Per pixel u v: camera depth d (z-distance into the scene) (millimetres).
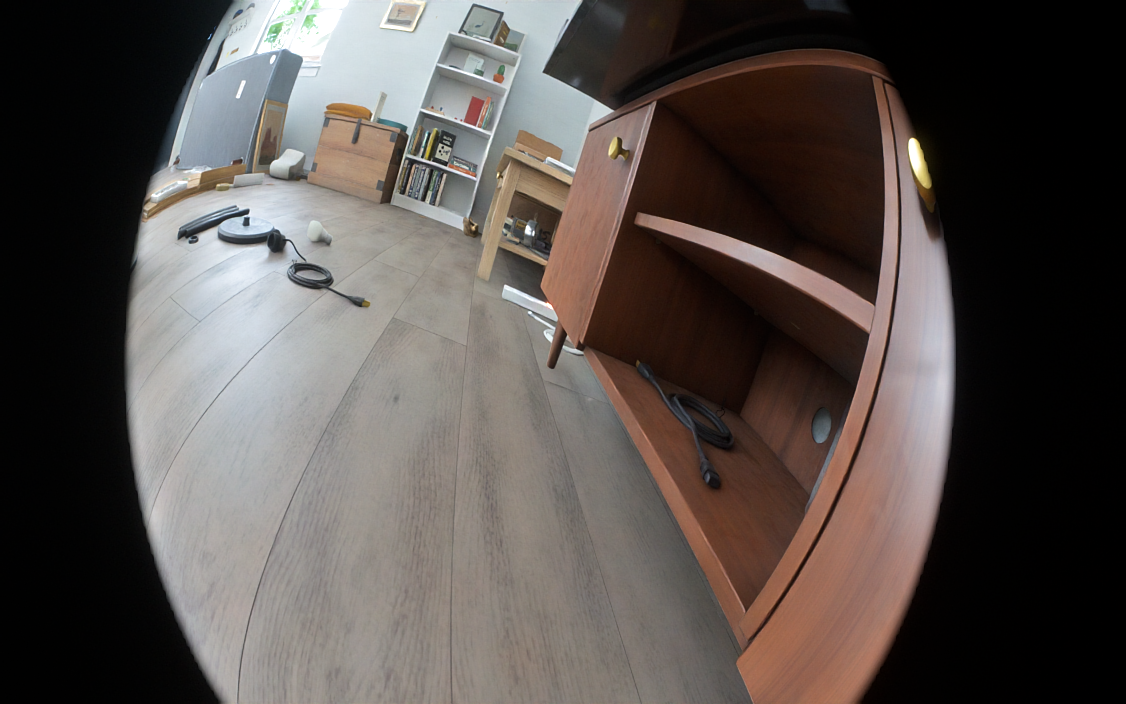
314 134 2249
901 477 69
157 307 234
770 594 145
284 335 473
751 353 610
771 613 141
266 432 304
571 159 2746
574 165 2736
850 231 319
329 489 308
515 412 634
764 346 612
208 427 234
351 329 607
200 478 182
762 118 296
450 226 2448
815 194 340
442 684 206
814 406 455
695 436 389
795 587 127
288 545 224
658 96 437
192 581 96
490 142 2334
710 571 218
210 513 170
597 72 539
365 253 1054
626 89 552
